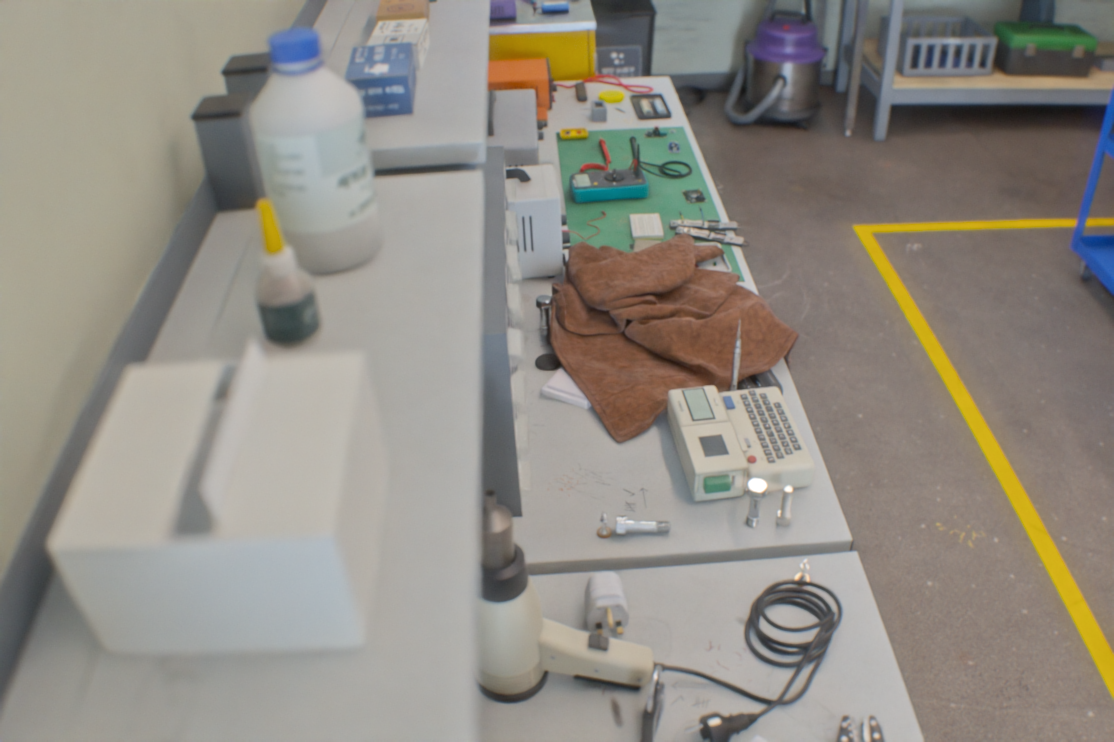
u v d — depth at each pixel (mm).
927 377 2640
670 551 1181
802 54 3791
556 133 2167
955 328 2820
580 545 1195
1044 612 1981
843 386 2624
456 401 567
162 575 394
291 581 399
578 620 1104
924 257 3144
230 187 763
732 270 1680
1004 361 2685
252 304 660
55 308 553
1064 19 4200
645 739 966
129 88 673
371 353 608
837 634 1069
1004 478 2312
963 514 2225
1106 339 2751
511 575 915
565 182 1970
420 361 600
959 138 3896
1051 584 2041
